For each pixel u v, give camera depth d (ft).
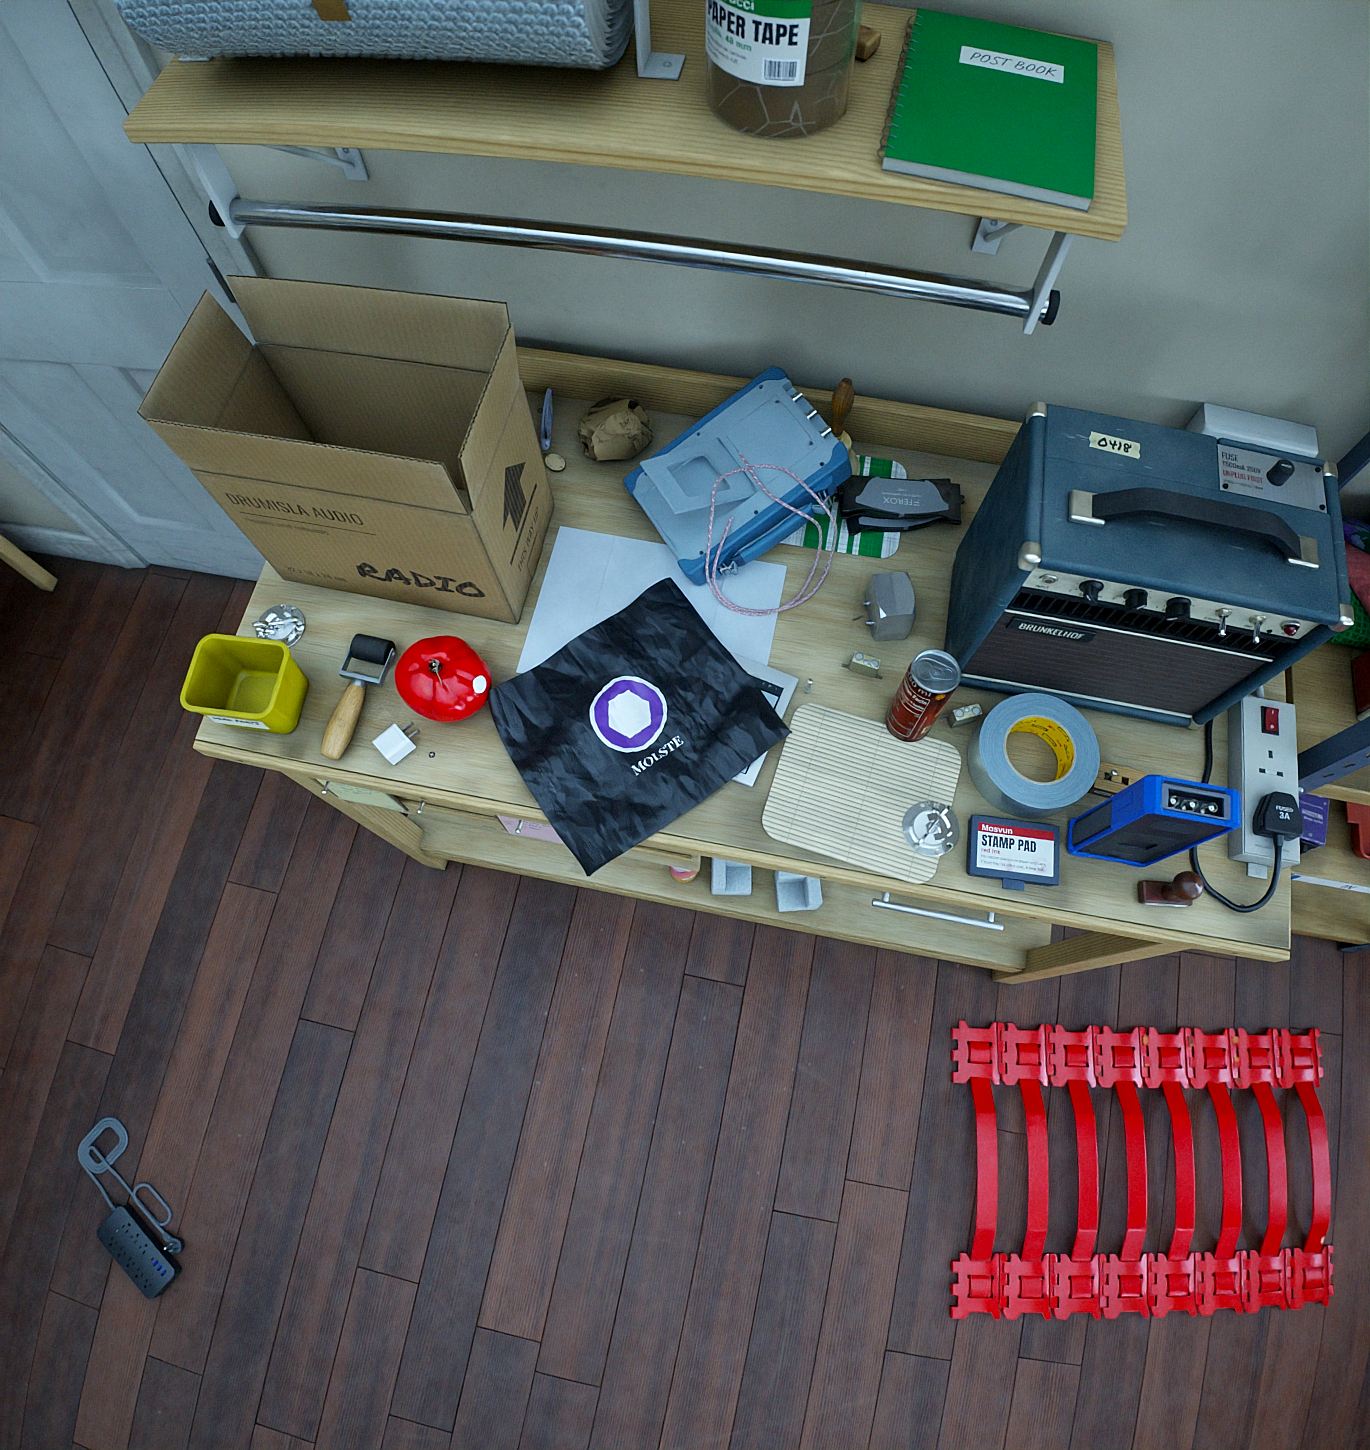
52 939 6.066
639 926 6.031
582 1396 5.044
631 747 3.347
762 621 3.535
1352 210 2.404
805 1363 5.084
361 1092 5.693
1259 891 3.116
